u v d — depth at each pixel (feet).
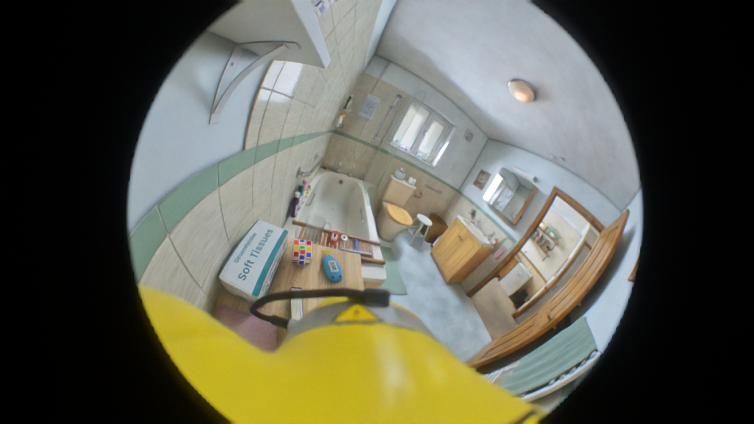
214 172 0.451
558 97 0.931
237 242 0.909
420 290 5.334
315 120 2.313
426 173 7.804
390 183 7.087
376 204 8.299
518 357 1.464
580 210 2.052
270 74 0.498
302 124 1.758
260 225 1.101
